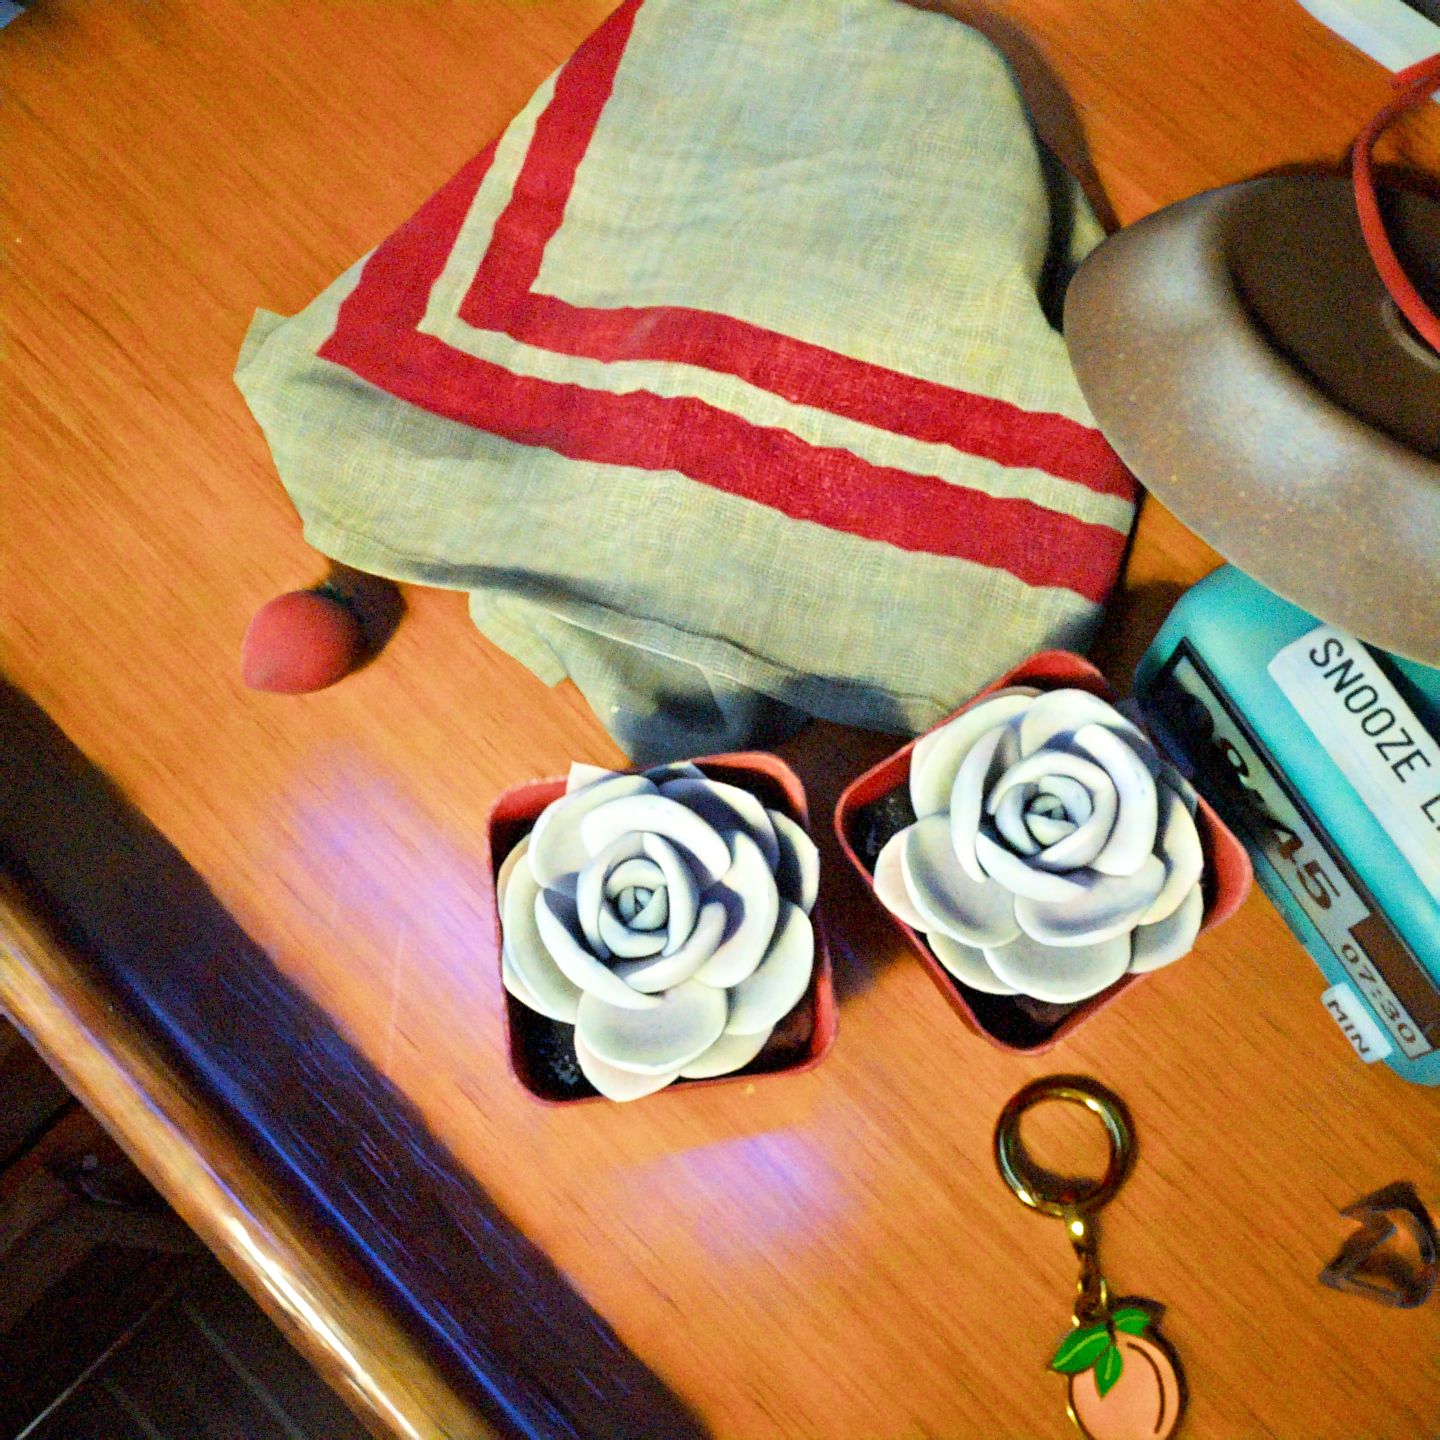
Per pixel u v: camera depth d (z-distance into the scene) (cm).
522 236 45.2
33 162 46.6
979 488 42.5
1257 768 36.4
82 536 43.5
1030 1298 38.1
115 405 44.5
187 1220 35.2
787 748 41.8
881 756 41.7
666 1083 33.9
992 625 41.8
